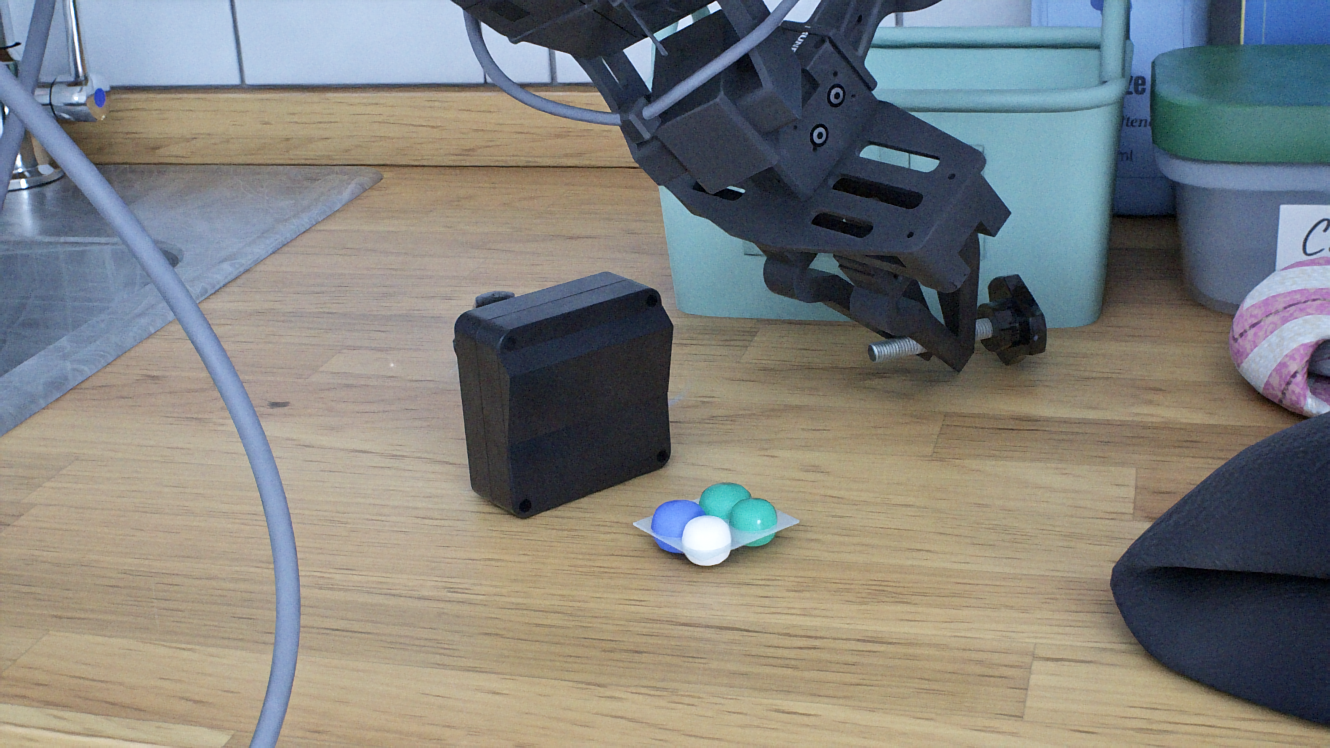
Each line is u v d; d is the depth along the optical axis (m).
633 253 0.890
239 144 1.105
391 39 1.065
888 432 0.666
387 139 1.077
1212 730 0.470
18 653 0.548
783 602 0.550
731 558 0.580
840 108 0.627
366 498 0.639
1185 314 0.764
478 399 0.609
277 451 0.684
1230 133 0.712
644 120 0.576
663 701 0.501
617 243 0.908
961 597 0.546
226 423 0.714
